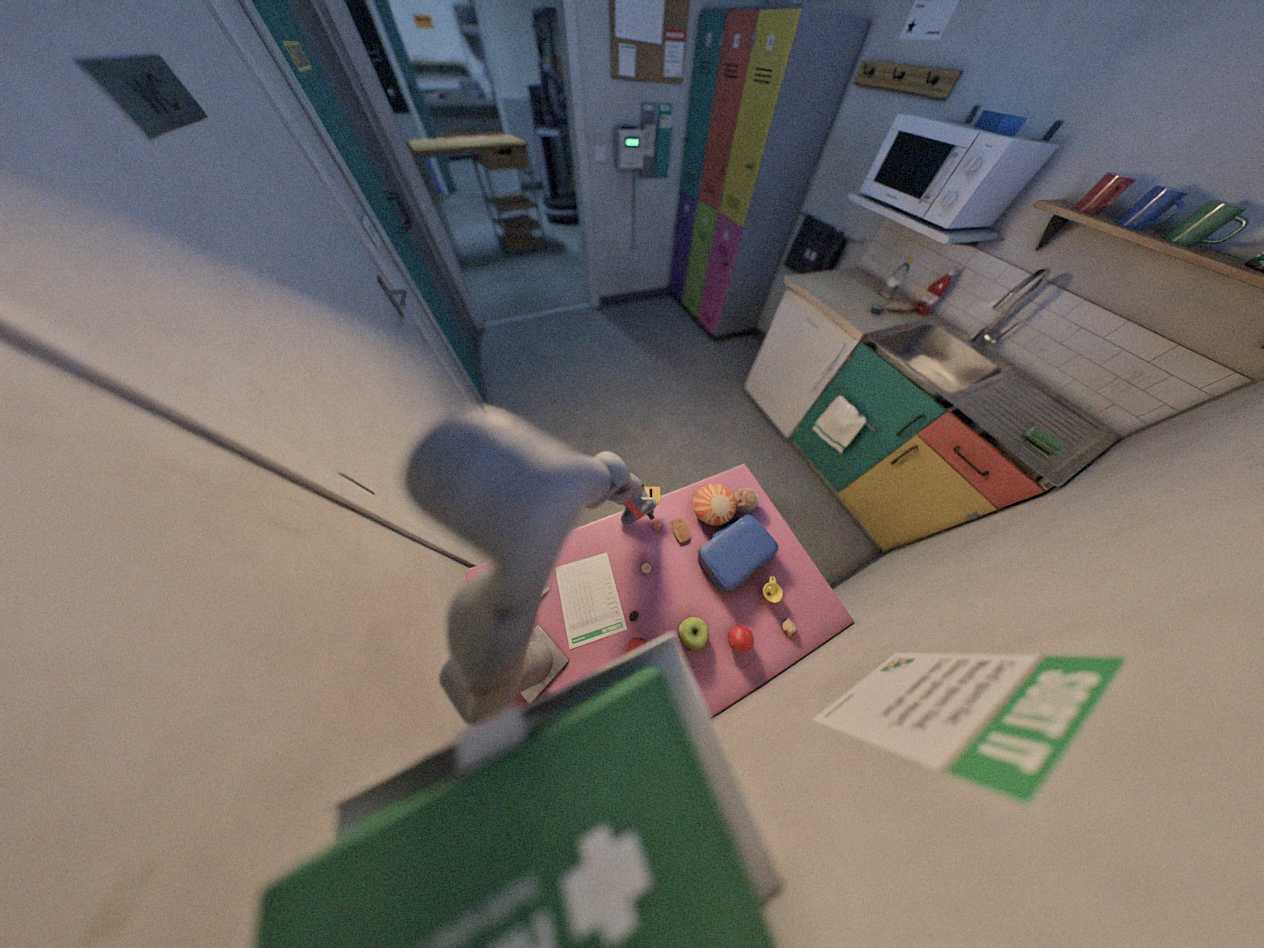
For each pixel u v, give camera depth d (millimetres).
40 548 200
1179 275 845
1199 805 149
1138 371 964
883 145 1136
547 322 2659
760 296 2426
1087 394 1086
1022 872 162
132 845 194
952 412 1148
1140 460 723
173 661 248
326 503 480
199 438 327
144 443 277
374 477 633
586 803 186
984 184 951
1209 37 697
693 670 687
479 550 170
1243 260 745
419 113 3819
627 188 2155
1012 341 1232
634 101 1780
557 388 2194
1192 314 846
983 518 1090
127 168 330
